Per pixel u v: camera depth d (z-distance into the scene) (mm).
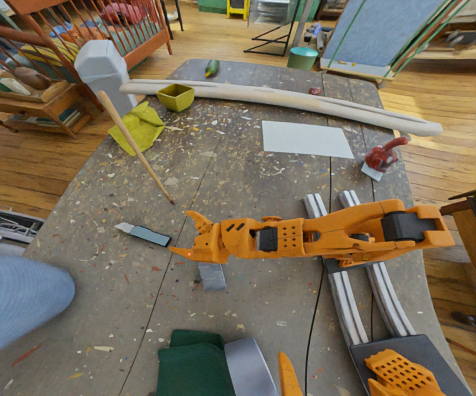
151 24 2001
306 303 363
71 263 382
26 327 246
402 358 277
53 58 1323
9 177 1342
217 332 332
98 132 1593
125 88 651
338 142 579
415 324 341
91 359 301
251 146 554
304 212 462
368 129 625
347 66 2095
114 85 1280
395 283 380
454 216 1068
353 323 321
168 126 588
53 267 330
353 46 2010
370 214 183
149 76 2103
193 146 548
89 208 449
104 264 387
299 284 383
